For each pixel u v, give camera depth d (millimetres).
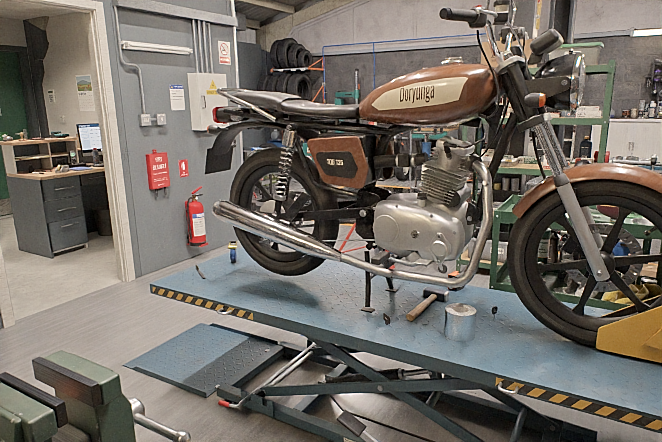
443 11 1291
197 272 2398
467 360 1560
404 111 1663
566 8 6421
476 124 1701
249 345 2801
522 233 1648
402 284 2205
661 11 6538
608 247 1553
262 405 2140
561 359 1558
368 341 1700
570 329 1636
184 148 4198
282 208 2115
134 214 3834
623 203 1491
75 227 4596
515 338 1697
